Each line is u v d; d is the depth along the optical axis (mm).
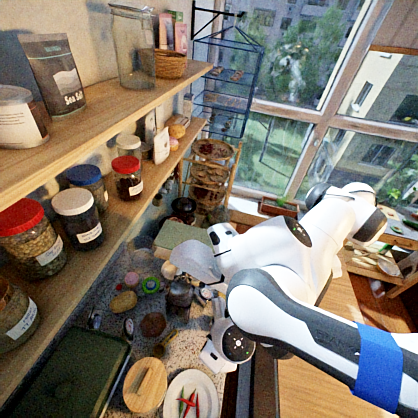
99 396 609
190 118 1278
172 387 709
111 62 698
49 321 436
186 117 1274
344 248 1962
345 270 1148
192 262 486
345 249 1957
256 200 2625
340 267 1088
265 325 286
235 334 465
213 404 693
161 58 731
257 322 291
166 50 852
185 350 801
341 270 1134
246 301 301
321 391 756
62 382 622
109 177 803
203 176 1841
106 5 631
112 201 711
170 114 1298
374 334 237
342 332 244
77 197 493
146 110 573
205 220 1876
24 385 668
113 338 714
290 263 377
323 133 2002
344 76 1711
